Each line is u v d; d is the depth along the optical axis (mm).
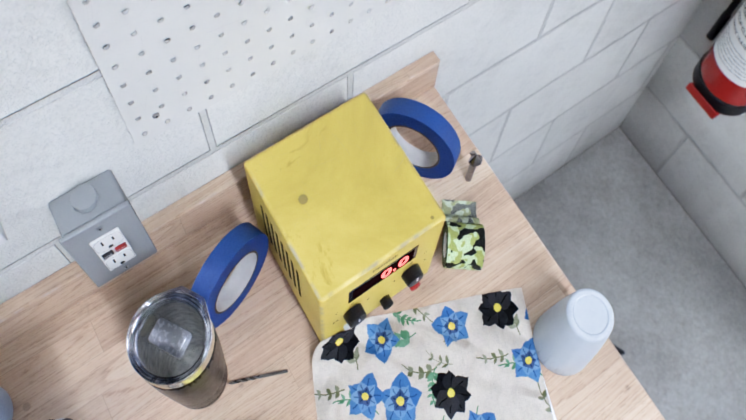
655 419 846
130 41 582
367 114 788
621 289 1883
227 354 839
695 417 1760
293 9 684
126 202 700
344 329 842
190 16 604
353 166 761
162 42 606
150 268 874
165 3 574
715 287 1906
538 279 907
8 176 638
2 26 514
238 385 826
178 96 676
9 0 502
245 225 796
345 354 848
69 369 818
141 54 604
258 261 843
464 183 955
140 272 871
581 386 856
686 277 1911
